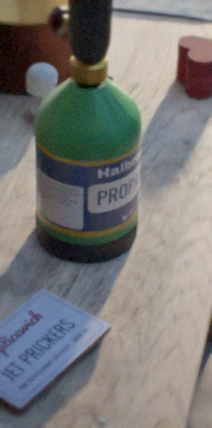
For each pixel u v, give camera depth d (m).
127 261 1.006
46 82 1.147
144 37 1.355
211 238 1.037
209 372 2.243
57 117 0.928
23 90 1.226
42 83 1.147
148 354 0.910
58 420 0.848
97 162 0.930
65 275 0.988
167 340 0.924
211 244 1.029
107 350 0.912
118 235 0.993
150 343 0.920
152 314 0.949
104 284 0.980
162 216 1.062
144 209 1.071
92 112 0.921
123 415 0.854
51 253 1.012
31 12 1.181
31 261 1.003
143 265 1.002
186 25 1.385
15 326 0.914
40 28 1.181
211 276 0.992
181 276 0.991
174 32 1.368
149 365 0.899
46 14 1.180
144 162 1.136
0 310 0.948
